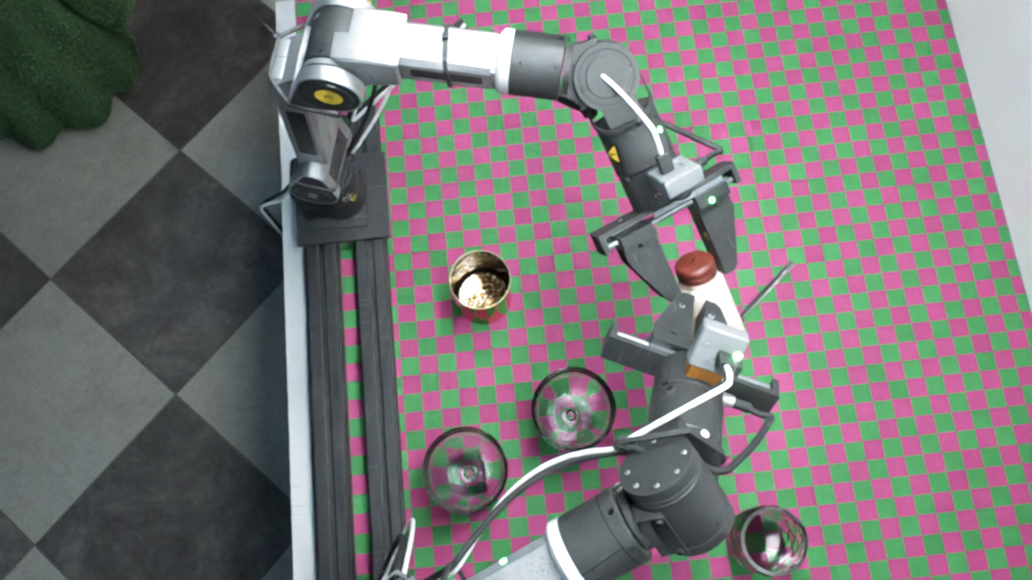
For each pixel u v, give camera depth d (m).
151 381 1.944
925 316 1.166
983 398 1.134
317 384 1.115
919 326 1.162
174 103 2.132
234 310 1.986
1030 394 1.135
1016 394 1.135
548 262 1.196
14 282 2.014
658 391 0.669
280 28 1.308
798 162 1.230
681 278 0.804
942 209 1.207
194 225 2.044
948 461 1.113
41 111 1.974
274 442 1.902
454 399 1.147
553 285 1.187
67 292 2.005
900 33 1.283
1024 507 1.096
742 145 1.239
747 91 1.262
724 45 1.283
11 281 2.015
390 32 0.755
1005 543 1.085
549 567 0.609
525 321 1.174
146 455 1.899
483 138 1.249
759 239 1.200
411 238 1.210
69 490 1.882
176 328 1.977
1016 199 1.171
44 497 1.879
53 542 1.853
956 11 1.270
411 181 1.233
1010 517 1.093
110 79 2.029
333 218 1.161
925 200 1.211
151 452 1.901
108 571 1.835
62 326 1.983
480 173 1.234
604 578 0.596
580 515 0.605
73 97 1.959
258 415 1.919
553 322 1.173
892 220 1.204
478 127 1.254
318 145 0.948
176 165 2.087
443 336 1.171
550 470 0.669
